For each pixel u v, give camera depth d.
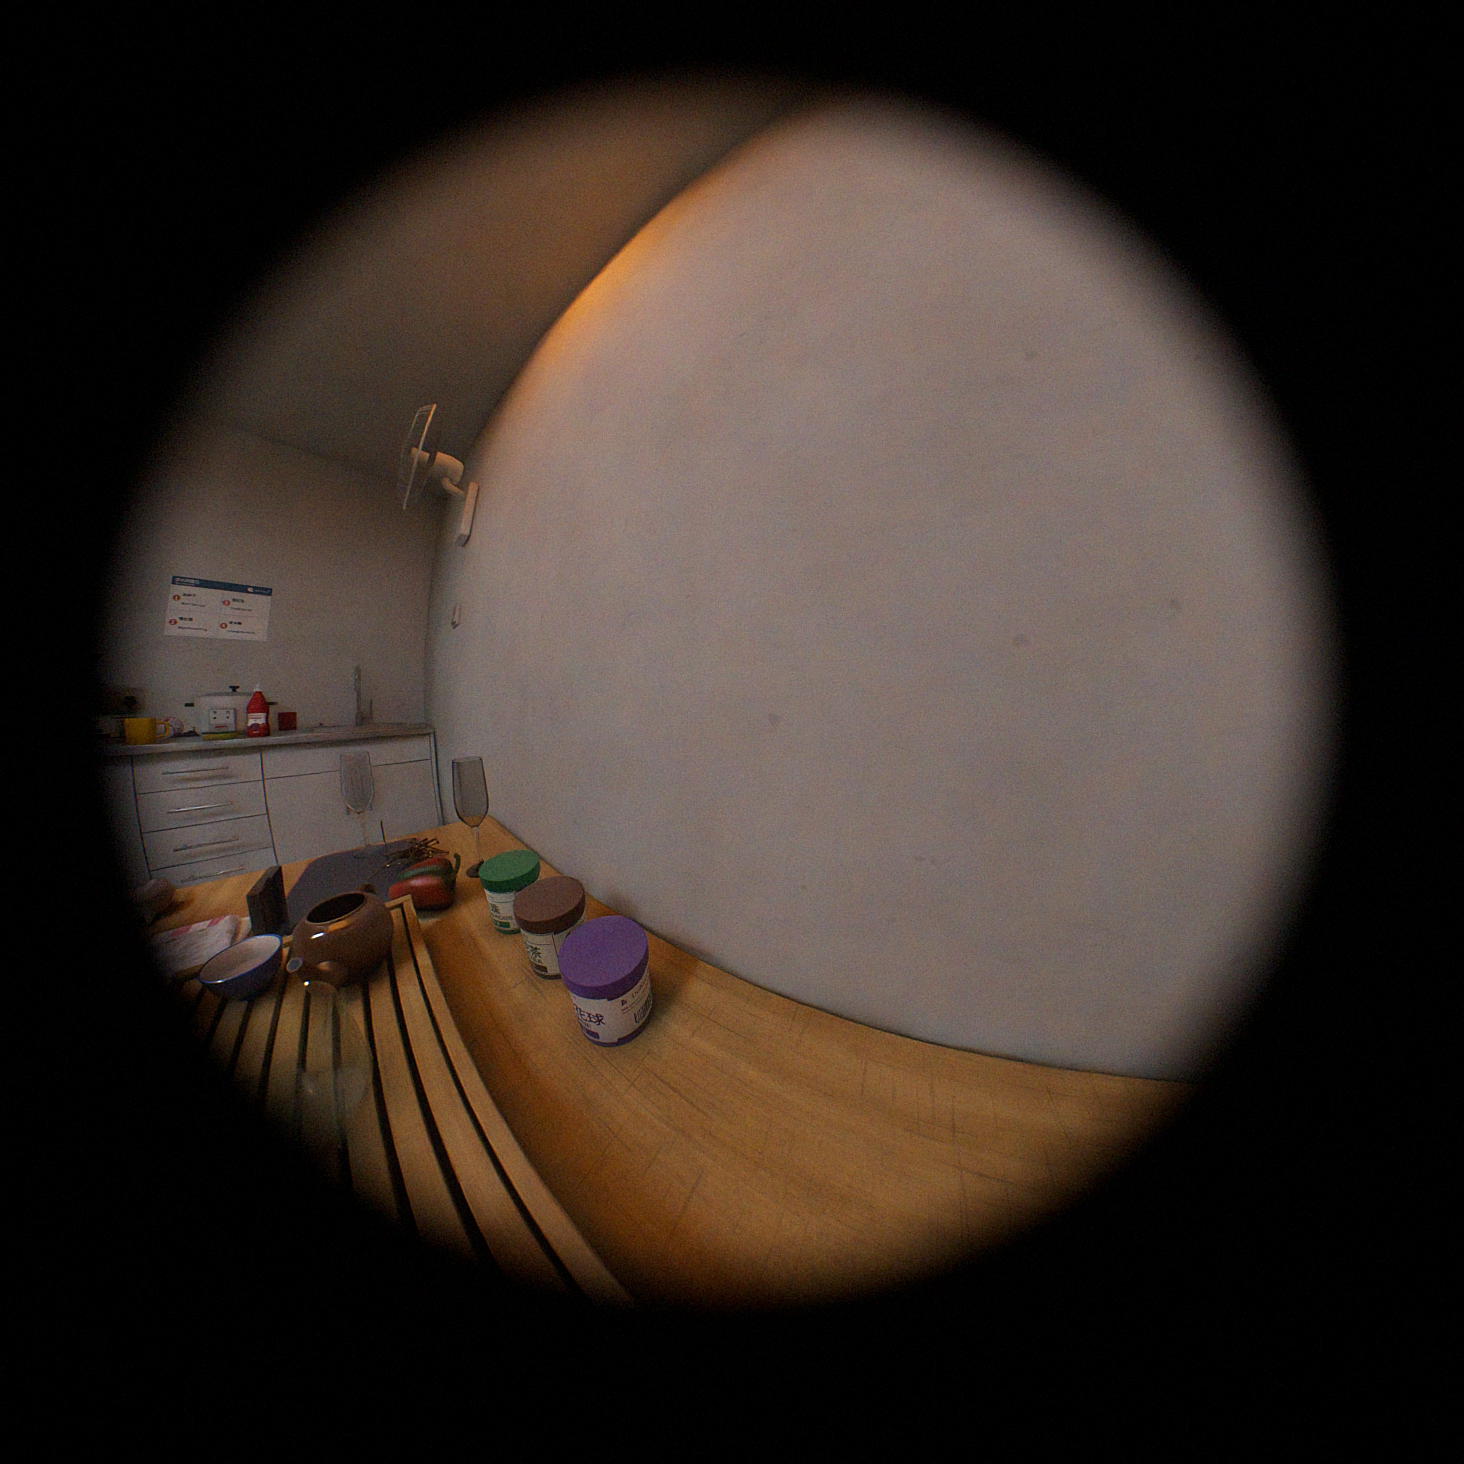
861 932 0.191
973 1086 0.101
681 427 0.297
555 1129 0.094
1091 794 0.117
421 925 0.248
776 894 0.232
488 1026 0.156
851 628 0.205
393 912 0.209
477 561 0.753
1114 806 0.108
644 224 0.418
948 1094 0.101
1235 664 0.068
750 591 0.249
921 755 0.178
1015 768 0.145
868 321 0.176
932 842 0.170
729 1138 0.099
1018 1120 0.071
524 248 0.423
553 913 0.234
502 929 0.271
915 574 0.179
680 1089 0.131
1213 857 0.068
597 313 0.474
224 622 0.588
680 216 0.334
